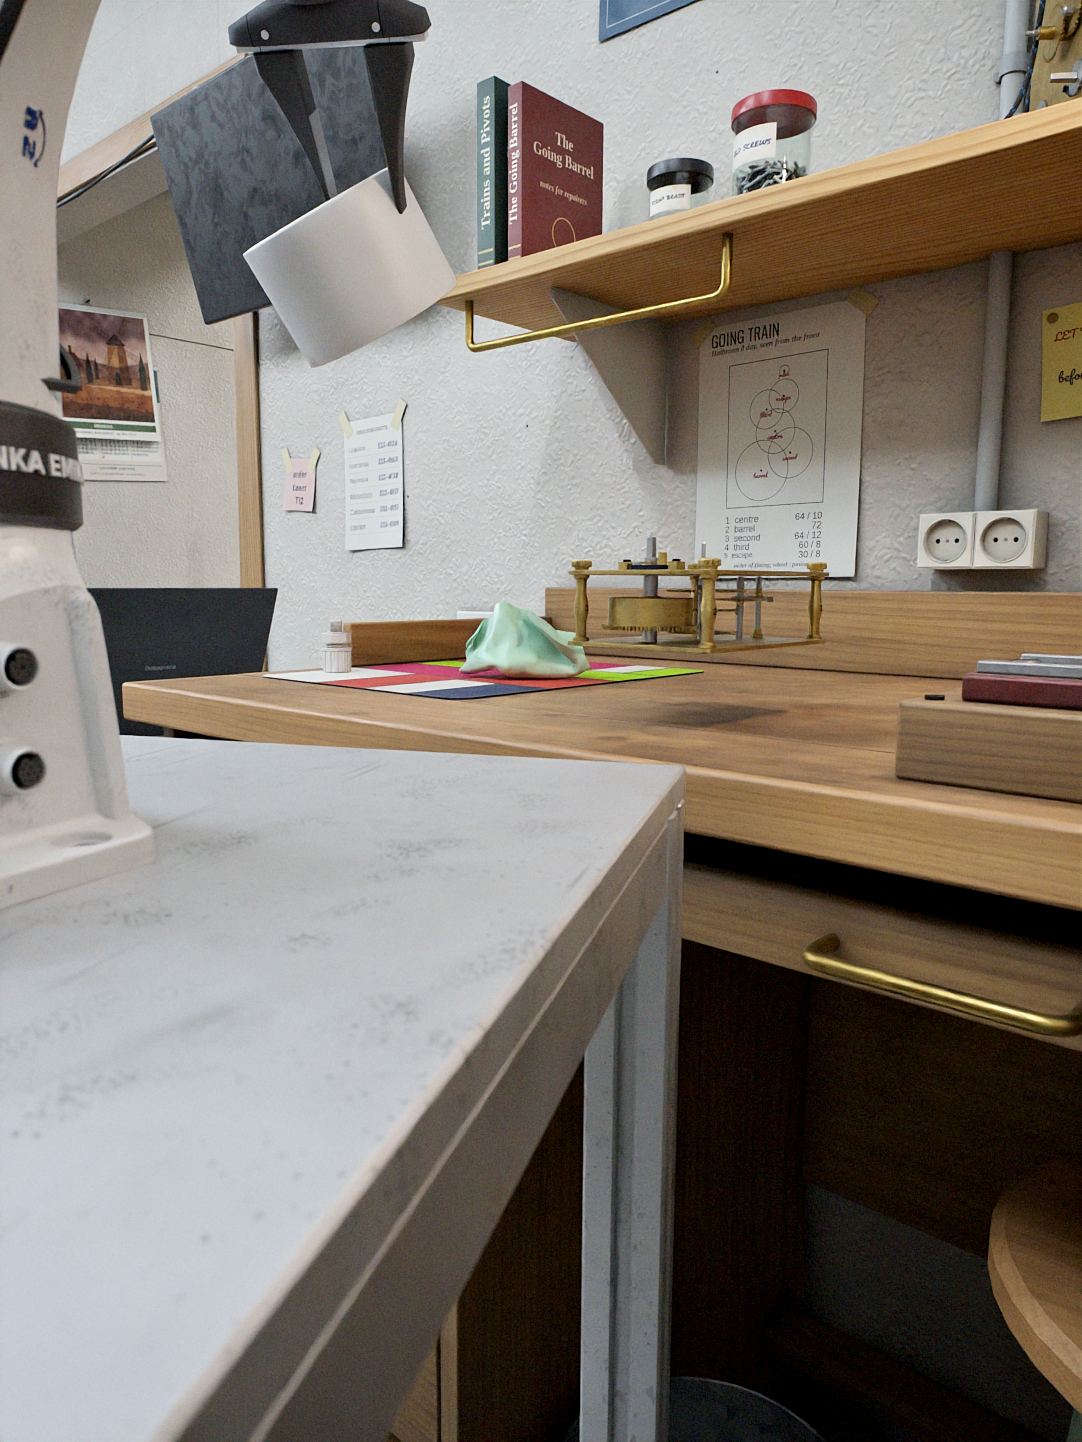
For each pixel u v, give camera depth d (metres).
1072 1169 0.679
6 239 0.299
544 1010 0.255
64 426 0.326
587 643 0.692
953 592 1.022
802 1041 1.153
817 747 0.601
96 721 0.321
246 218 1.605
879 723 0.705
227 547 3.085
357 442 1.665
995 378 0.977
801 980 1.136
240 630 1.545
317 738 0.753
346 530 1.702
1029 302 0.972
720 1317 1.069
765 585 1.192
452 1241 0.195
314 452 1.745
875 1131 1.118
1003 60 0.944
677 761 0.549
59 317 2.654
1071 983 0.442
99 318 2.729
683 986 0.951
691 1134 0.988
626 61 1.249
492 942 0.248
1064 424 0.963
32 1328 0.119
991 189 0.813
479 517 1.497
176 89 1.928
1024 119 0.727
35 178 0.308
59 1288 0.126
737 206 0.885
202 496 3.008
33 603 0.301
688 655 1.243
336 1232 0.141
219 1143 0.159
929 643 1.043
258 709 0.803
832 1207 1.214
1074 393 0.951
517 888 0.292
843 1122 1.144
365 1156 0.156
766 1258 1.137
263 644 1.590
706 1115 1.006
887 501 1.084
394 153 0.790
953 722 0.482
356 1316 0.154
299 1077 0.180
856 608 1.092
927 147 0.774
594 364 1.148
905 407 1.062
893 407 1.070
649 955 0.465
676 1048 0.501
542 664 0.980
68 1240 0.135
